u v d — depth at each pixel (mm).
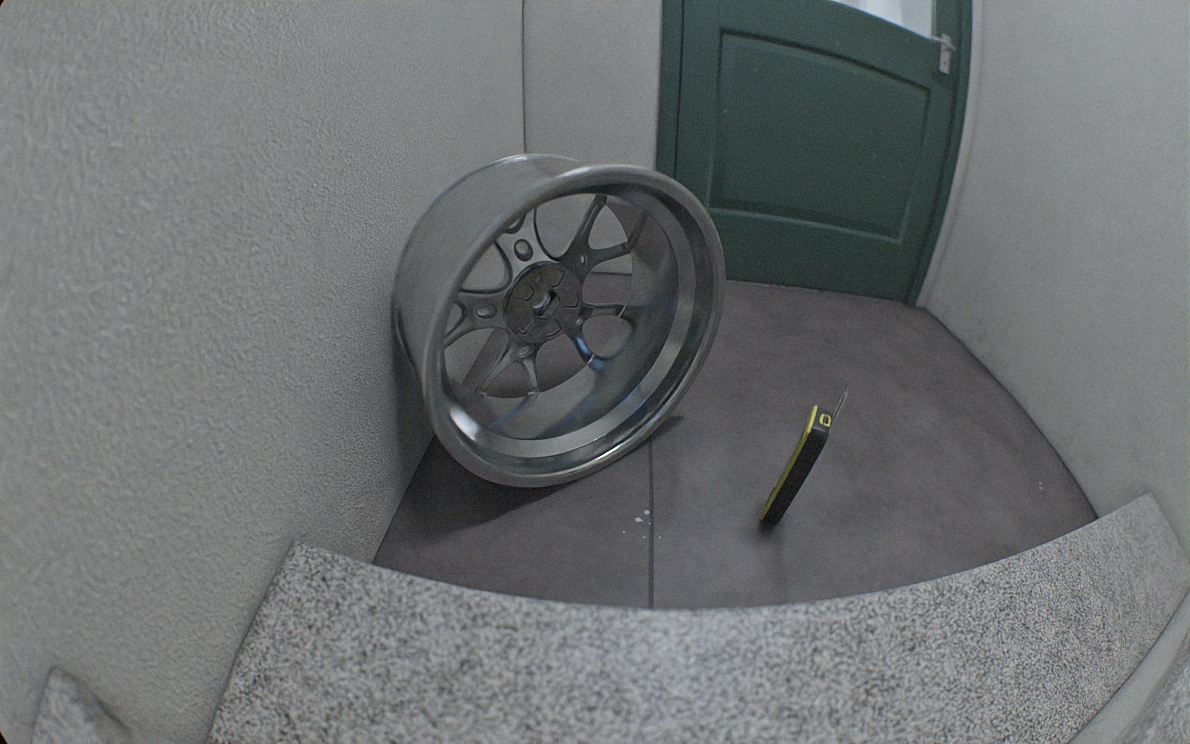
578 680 242
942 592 262
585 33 870
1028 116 542
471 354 860
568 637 272
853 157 997
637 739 202
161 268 162
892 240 1138
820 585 453
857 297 1281
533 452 600
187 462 194
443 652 251
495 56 734
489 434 542
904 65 762
